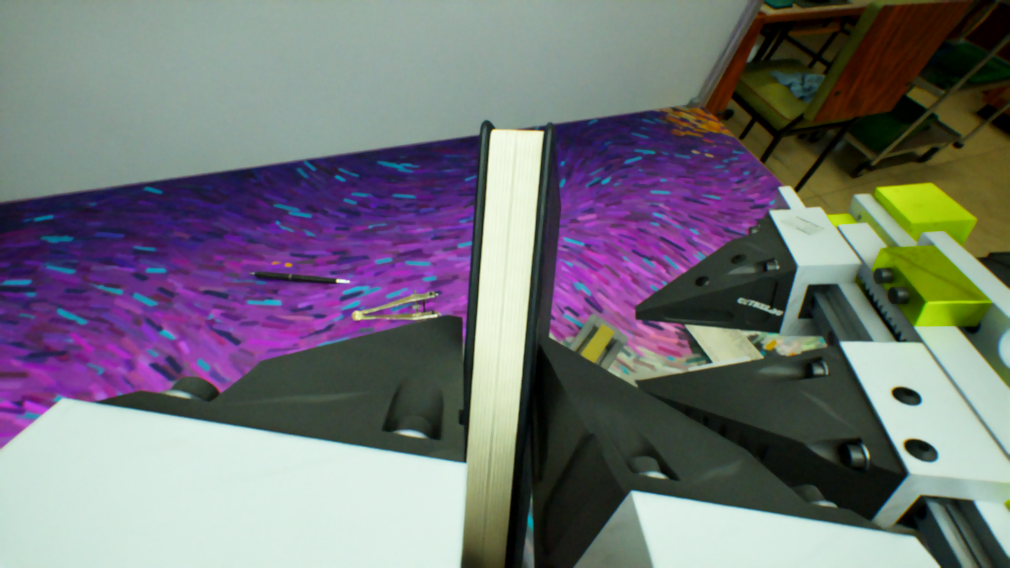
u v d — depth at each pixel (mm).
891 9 1290
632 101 892
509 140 83
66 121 563
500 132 84
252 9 533
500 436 89
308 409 51
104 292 550
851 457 104
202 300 557
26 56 495
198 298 558
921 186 169
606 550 51
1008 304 111
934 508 101
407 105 718
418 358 75
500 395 89
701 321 184
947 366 111
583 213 721
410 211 686
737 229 734
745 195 790
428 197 708
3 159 574
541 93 794
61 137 577
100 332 518
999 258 130
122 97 563
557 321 590
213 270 585
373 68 647
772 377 133
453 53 671
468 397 89
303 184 698
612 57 783
